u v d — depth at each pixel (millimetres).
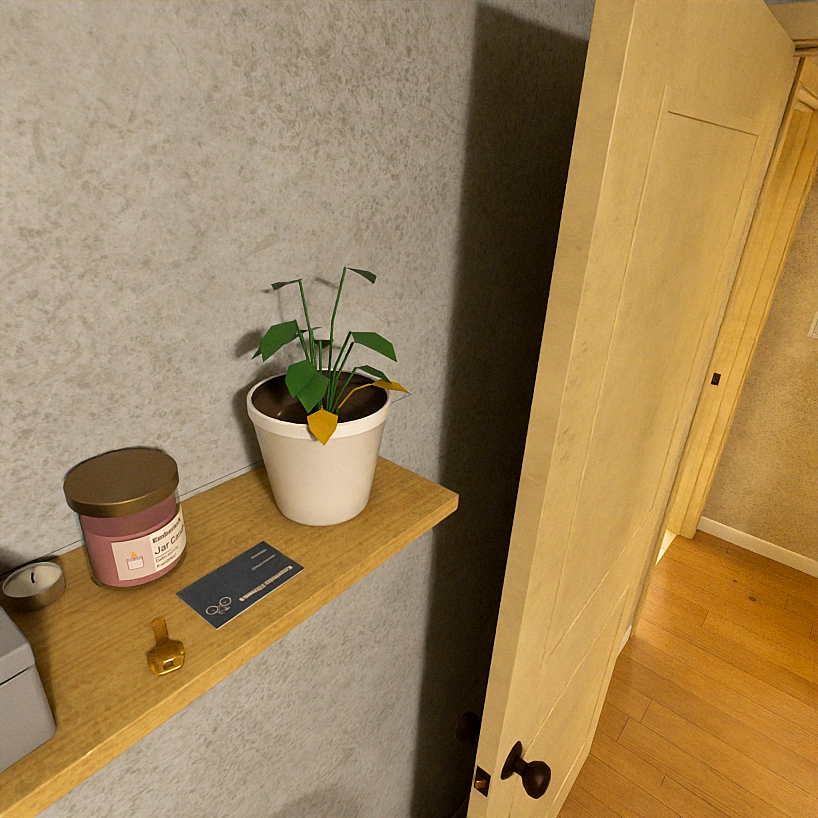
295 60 491
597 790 1771
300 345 600
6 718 299
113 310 439
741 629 2410
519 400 1071
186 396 512
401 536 513
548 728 1110
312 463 470
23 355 400
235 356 540
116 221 420
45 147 372
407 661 1051
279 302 560
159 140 425
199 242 476
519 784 1027
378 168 606
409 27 578
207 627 405
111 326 441
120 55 388
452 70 647
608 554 1055
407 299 715
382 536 509
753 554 2877
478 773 880
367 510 544
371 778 1092
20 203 371
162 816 665
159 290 462
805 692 2137
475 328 865
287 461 475
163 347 480
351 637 869
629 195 556
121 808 610
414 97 614
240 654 393
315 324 607
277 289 553
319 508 501
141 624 405
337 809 1019
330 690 870
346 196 584
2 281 377
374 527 520
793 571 2771
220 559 471
